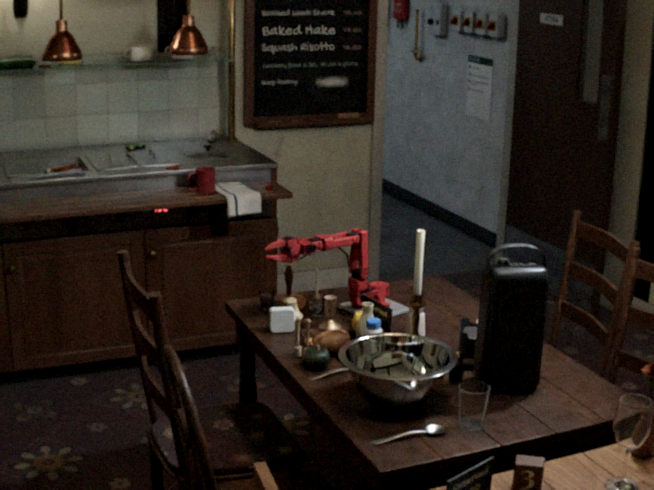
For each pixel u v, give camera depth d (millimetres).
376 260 5234
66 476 3263
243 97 4677
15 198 3705
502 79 5762
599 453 2032
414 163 6958
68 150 4318
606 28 4476
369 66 4860
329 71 4799
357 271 2770
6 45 4144
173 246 4015
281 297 2885
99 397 3884
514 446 2086
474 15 5886
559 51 4846
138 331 2509
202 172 3819
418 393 2161
